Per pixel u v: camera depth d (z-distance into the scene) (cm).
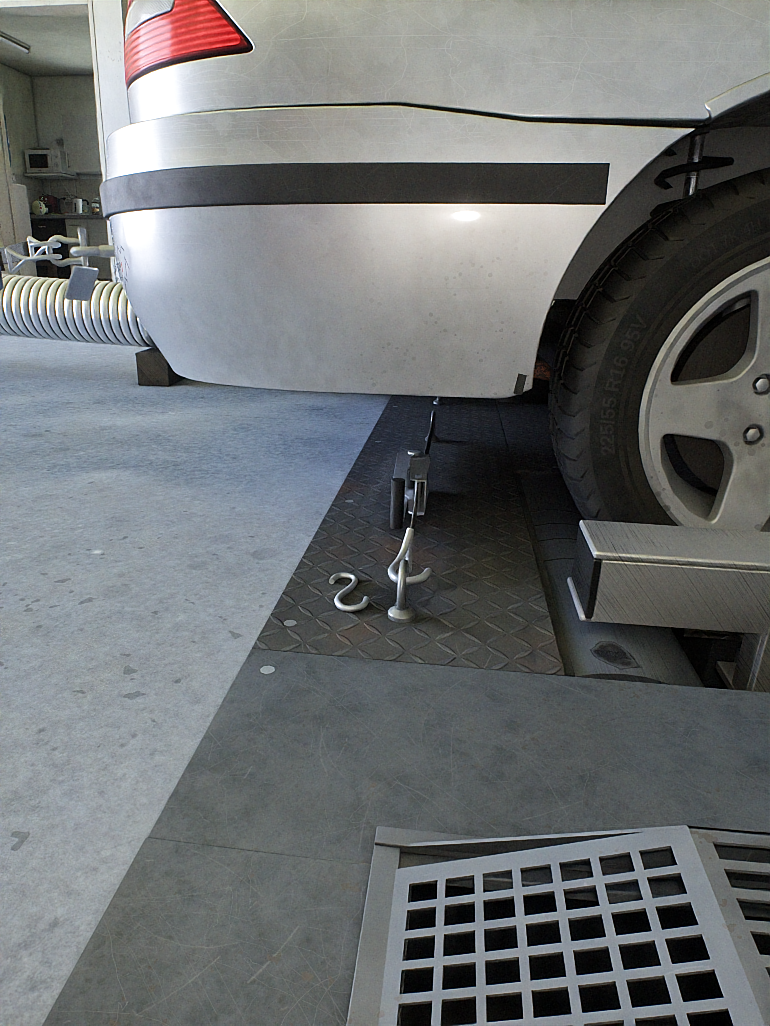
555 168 79.3
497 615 82.8
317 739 60.1
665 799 54.2
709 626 78.4
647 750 59.9
